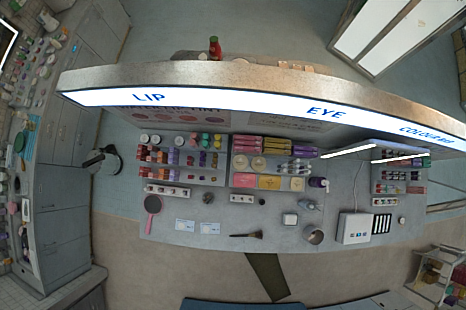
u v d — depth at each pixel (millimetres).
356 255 1766
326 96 343
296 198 960
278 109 429
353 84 348
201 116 635
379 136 616
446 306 1316
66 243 1284
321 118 450
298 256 1773
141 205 949
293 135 782
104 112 1935
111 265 1733
